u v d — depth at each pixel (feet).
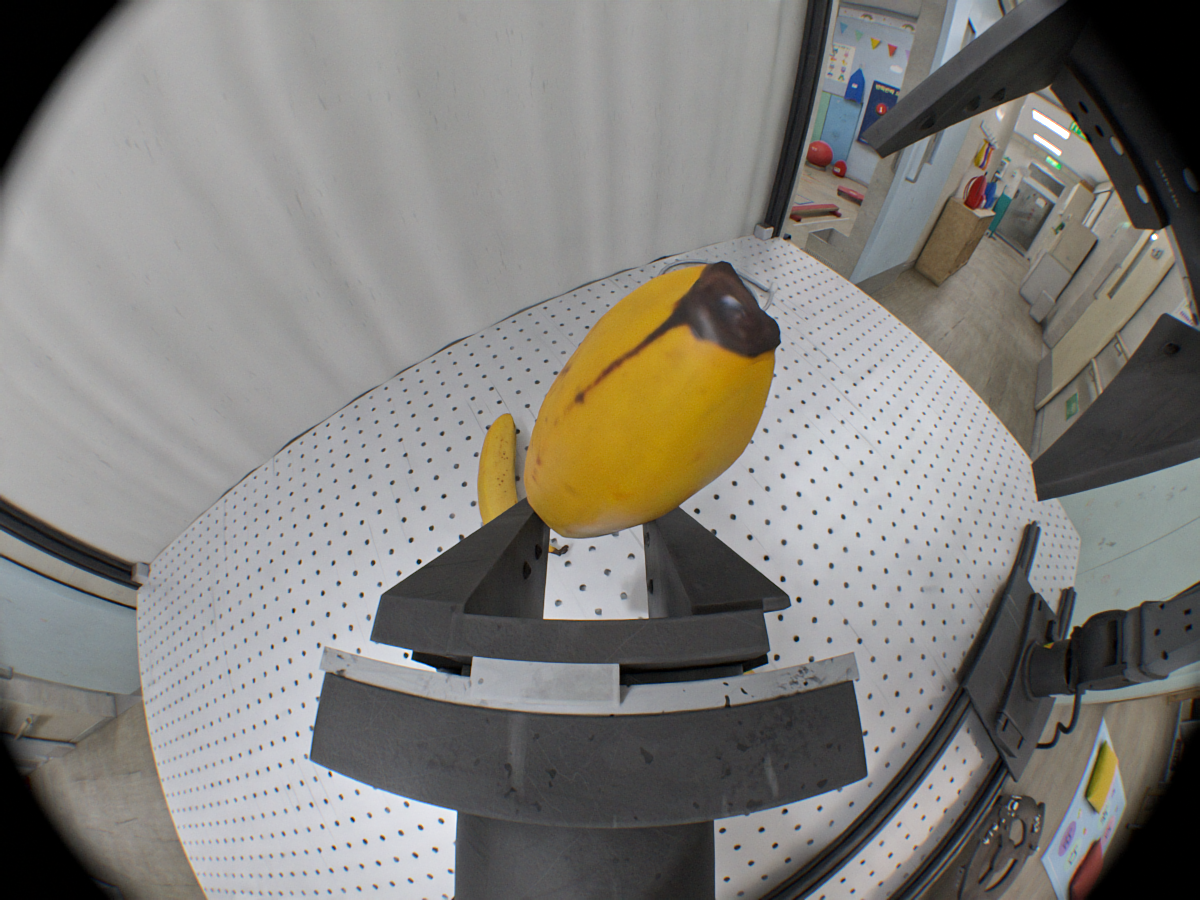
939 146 2.614
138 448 0.664
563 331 1.459
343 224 0.811
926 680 0.677
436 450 1.184
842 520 0.983
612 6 0.589
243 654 0.776
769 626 0.847
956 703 0.588
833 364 1.327
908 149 2.533
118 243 0.284
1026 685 0.460
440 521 1.049
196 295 0.600
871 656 0.757
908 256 5.386
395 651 0.841
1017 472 0.990
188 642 0.752
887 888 0.312
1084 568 1.169
